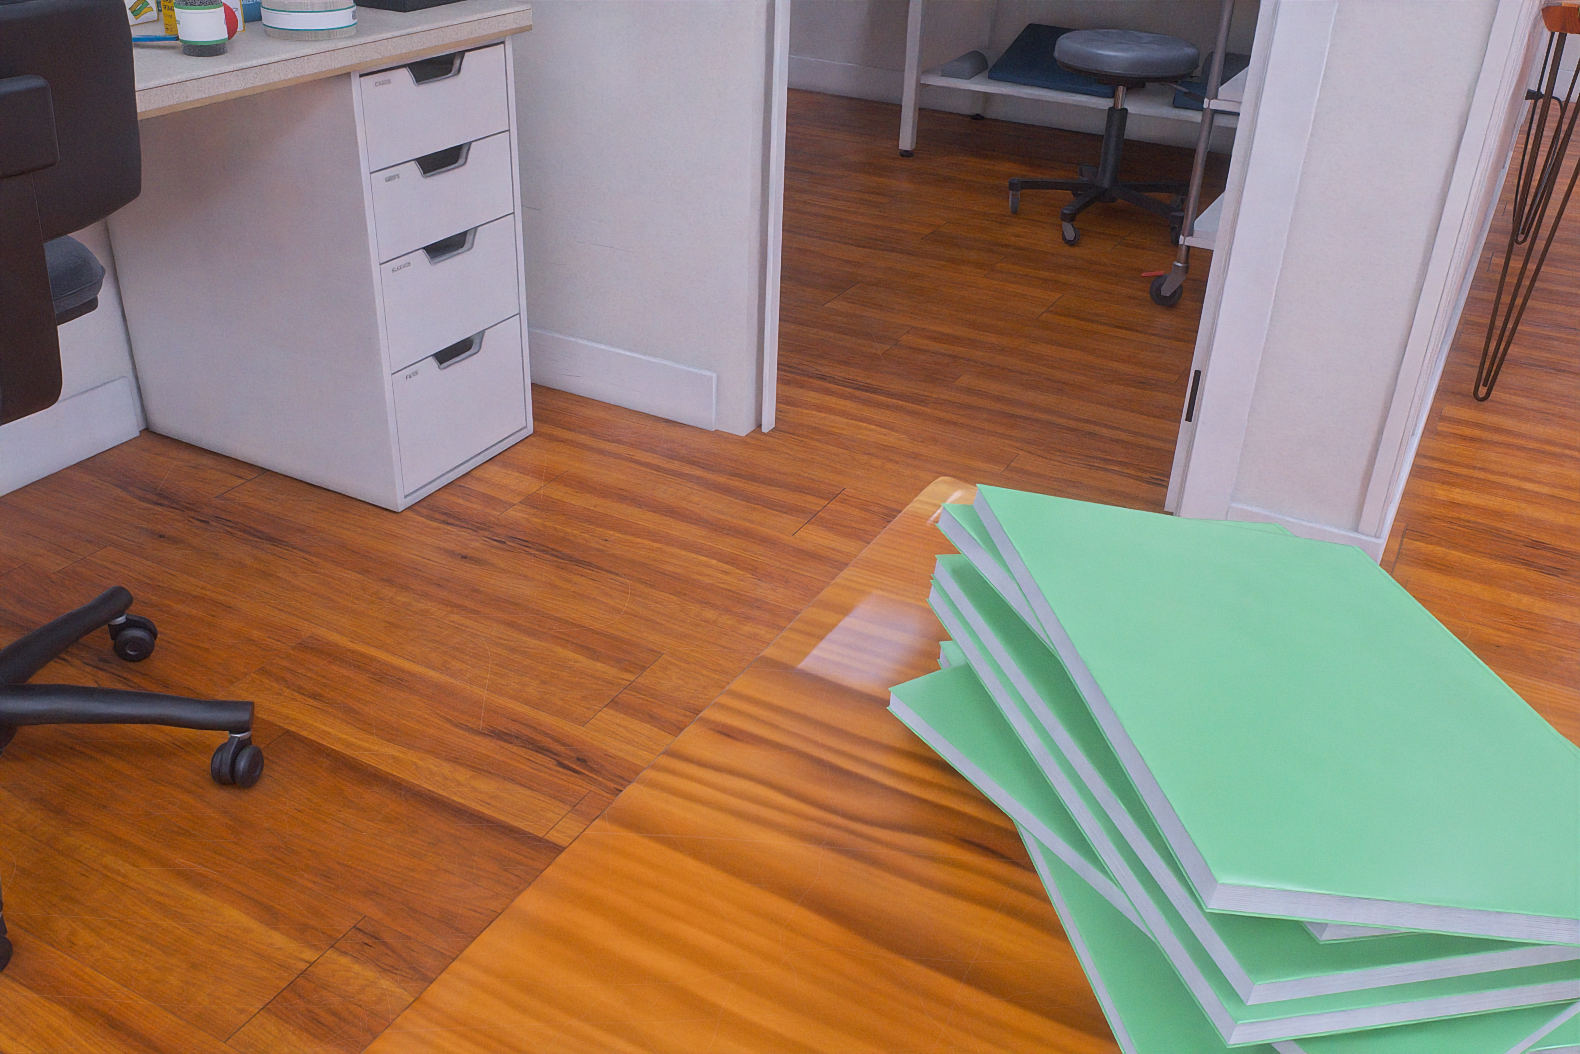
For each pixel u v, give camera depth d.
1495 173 3.251
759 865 0.480
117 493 2.276
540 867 1.561
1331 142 1.874
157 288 2.299
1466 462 2.560
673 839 0.489
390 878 1.538
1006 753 0.508
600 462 2.435
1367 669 0.474
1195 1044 0.408
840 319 3.082
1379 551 2.061
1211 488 2.144
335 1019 1.368
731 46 2.235
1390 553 2.253
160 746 1.721
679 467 2.429
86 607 1.782
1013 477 2.441
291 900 1.504
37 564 2.078
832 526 2.265
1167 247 3.620
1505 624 2.078
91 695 1.590
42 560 2.088
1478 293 3.390
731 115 2.286
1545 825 0.406
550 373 2.686
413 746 1.738
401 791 1.664
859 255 3.474
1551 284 3.469
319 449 2.273
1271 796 0.384
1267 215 1.939
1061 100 4.066
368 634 1.949
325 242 2.072
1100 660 0.433
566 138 2.460
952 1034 0.419
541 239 2.579
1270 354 2.030
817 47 5.030
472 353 2.311
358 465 2.244
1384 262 1.905
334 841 1.585
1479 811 0.404
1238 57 4.082
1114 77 3.451
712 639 1.968
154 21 1.926
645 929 0.452
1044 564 0.489
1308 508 2.099
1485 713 0.464
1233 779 0.388
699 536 2.221
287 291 2.154
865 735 0.545
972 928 0.457
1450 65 1.771
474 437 2.372
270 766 1.695
